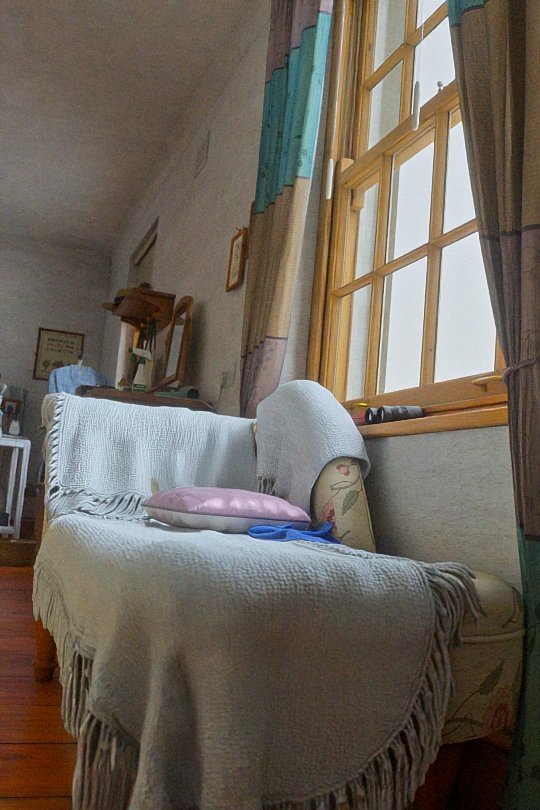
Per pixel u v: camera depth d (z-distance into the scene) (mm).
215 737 870
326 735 940
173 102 4334
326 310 2639
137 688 925
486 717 1056
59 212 6270
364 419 2026
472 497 1542
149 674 922
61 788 1340
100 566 1038
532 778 1127
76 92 4308
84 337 7164
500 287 1355
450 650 1016
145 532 1509
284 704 935
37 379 6995
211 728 875
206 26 3591
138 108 4436
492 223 1398
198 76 4038
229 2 3397
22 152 5167
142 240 5862
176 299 4405
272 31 2806
